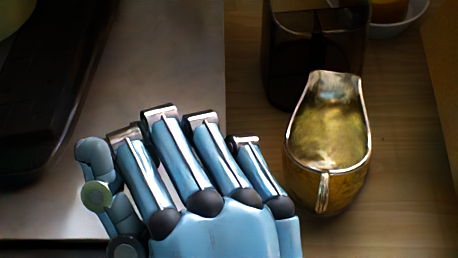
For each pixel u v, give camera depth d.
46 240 0.648
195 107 0.737
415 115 0.795
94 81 0.757
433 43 0.743
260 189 0.473
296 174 0.674
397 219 0.717
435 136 0.778
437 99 0.710
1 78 0.713
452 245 0.700
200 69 0.767
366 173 0.687
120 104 0.739
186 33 0.798
